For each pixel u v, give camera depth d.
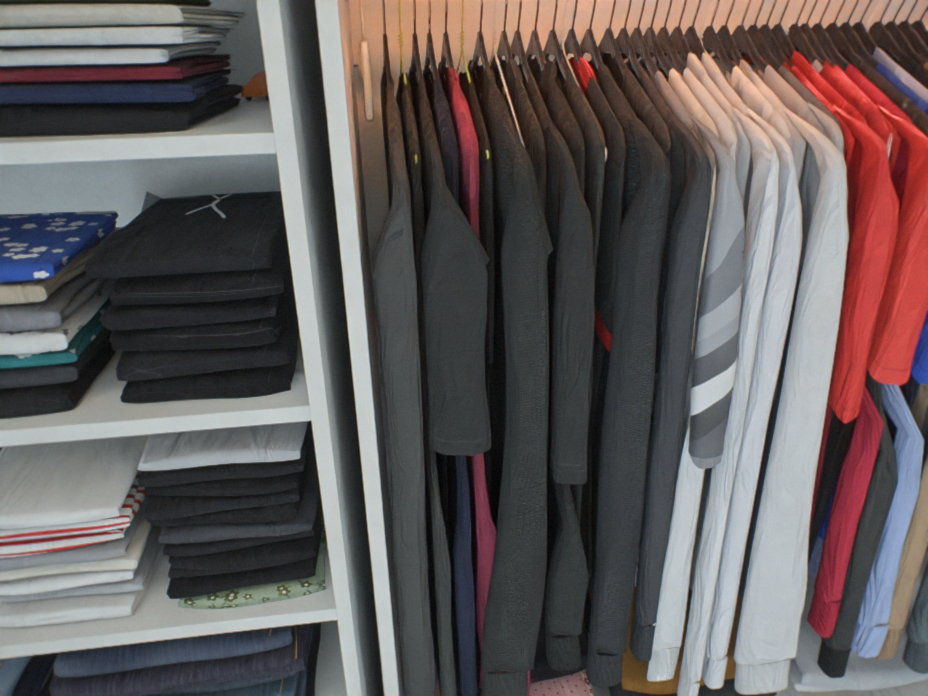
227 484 0.813
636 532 0.888
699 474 0.896
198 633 0.855
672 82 0.845
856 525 0.939
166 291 0.714
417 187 0.747
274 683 0.970
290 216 0.660
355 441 1.229
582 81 0.848
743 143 0.764
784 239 0.751
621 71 0.861
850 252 0.794
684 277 0.754
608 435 0.829
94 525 0.811
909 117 0.806
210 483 0.816
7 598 0.858
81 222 0.822
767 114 0.788
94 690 0.912
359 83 1.144
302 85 0.739
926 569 1.023
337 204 0.661
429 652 0.930
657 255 0.741
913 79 0.852
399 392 0.768
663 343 0.805
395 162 0.698
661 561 0.917
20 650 0.831
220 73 0.800
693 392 0.810
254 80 0.907
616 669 0.982
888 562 0.970
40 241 0.748
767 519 0.897
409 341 0.741
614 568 0.911
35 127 0.634
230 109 0.830
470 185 0.732
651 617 0.956
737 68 0.855
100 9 0.603
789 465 0.864
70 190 1.153
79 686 0.915
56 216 0.846
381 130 1.179
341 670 1.122
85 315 0.776
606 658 0.971
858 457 0.899
